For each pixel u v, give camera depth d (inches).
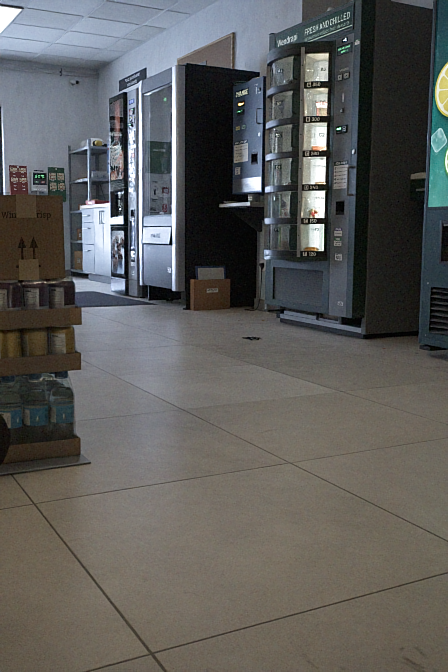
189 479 70.96
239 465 75.41
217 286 228.50
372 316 166.29
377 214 163.54
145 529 58.91
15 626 44.29
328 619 45.41
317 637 43.37
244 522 60.54
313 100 178.66
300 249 172.33
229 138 227.67
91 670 39.99
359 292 163.98
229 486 69.11
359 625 44.75
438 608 46.88
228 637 43.27
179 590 48.92
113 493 66.95
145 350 148.42
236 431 88.37
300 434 87.33
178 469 73.94
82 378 119.49
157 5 277.71
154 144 246.12
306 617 45.62
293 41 177.75
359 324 174.20
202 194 225.67
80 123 387.79
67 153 386.49
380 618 45.59
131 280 269.70
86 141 379.08
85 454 78.62
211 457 78.00
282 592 48.79
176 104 218.67
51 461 75.24
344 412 98.32
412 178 163.39
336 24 162.96
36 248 72.98
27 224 72.29
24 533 57.94
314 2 201.29
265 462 76.48
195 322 195.83
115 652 41.66
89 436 85.55
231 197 230.40
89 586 49.38
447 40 133.55
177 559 53.56
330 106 167.54
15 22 302.11
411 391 111.92
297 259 172.78
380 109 160.54
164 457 77.84
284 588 49.34
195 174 223.81
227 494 66.99
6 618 45.19
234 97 213.59
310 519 61.32
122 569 51.88
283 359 139.38
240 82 209.87
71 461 75.34
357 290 163.66
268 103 180.58
